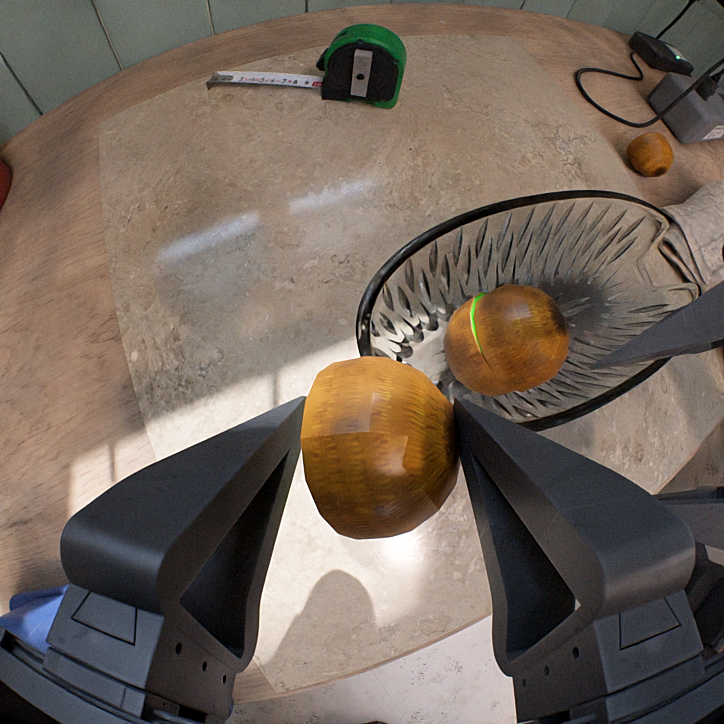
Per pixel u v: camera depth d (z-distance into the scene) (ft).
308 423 0.318
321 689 0.925
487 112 0.940
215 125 0.856
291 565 0.672
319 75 0.920
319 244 0.804
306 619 0.650
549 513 0.176
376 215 0.830
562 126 0.968
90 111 0.864
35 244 0.763
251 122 0.864
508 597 0.220
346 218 0.822
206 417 0.715
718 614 0.676
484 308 0.584
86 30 0.672
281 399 0.735
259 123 0.865
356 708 0.914
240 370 0.739
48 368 0.708
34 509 0.637
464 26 1.070
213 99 0.877
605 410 0.786
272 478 0.303
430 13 1.074
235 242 0.791
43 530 0.630
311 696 0.915
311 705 0.906
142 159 0.821
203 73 0.913
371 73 0.766
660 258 0.901
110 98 0.879
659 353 0.309
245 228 0.799
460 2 1.131
